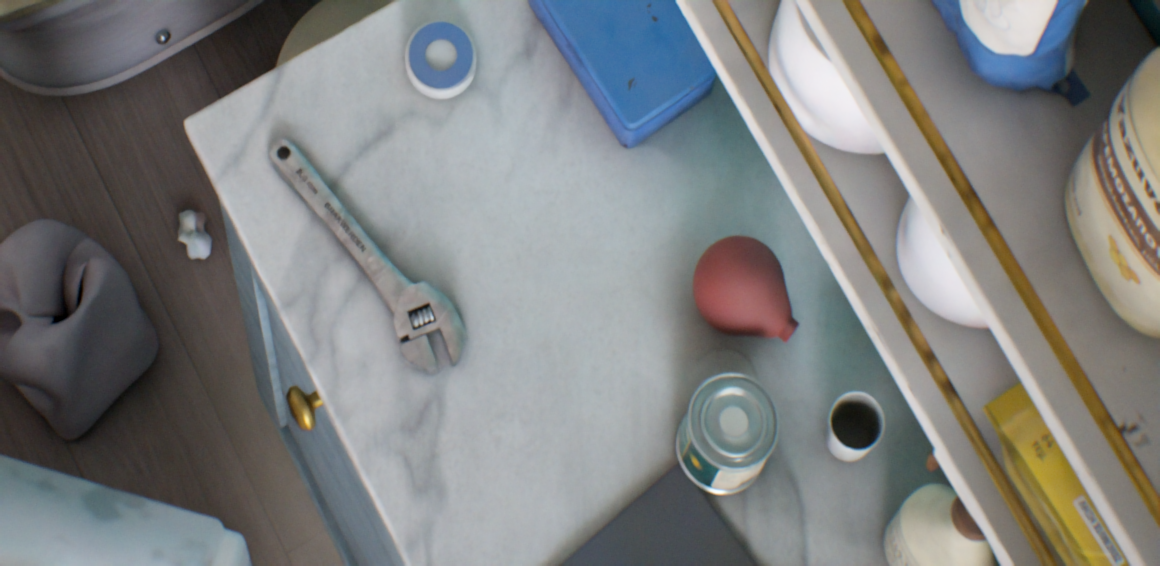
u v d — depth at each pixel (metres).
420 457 1.910
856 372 1.933
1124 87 1.196
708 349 1.938
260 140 1.990
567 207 1.973
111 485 2.735
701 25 1.536
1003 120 1.321
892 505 1.900
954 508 1.722
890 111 1.322
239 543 1.830
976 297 1.299
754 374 1.932
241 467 2.742
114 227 2.827
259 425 2.757
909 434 1.918
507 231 1.967
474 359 1.935
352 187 1.978
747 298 1.885
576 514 1.897
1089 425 1.270
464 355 1.936
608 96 1.955
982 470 1.451
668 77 1.960
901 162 1.315
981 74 1.319
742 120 1.997
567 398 1.925
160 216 2.832
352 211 1.972
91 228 2.827
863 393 1.881
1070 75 1.328
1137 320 1.270
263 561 2.710
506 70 2.009
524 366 1.933
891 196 1.502
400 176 1.981
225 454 2.747
